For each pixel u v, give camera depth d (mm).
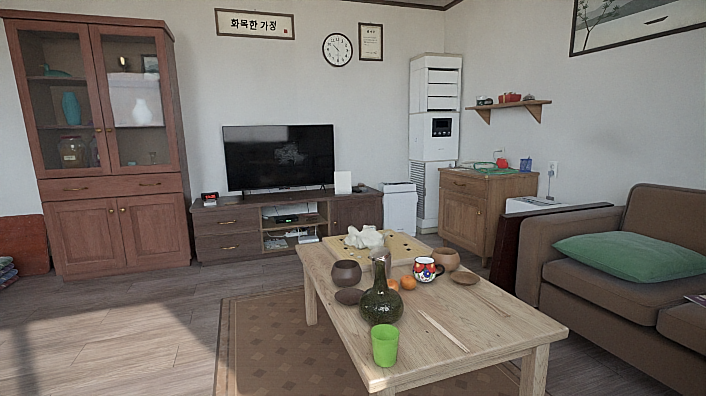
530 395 1090
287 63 3089
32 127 2253
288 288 2322
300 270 2631
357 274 1323
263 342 1731
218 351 1668
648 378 1435
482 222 2497
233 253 2747
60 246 2425
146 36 2366
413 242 1749
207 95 2928
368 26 3257
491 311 1134
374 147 3510
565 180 2360
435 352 933
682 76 1701
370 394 928
